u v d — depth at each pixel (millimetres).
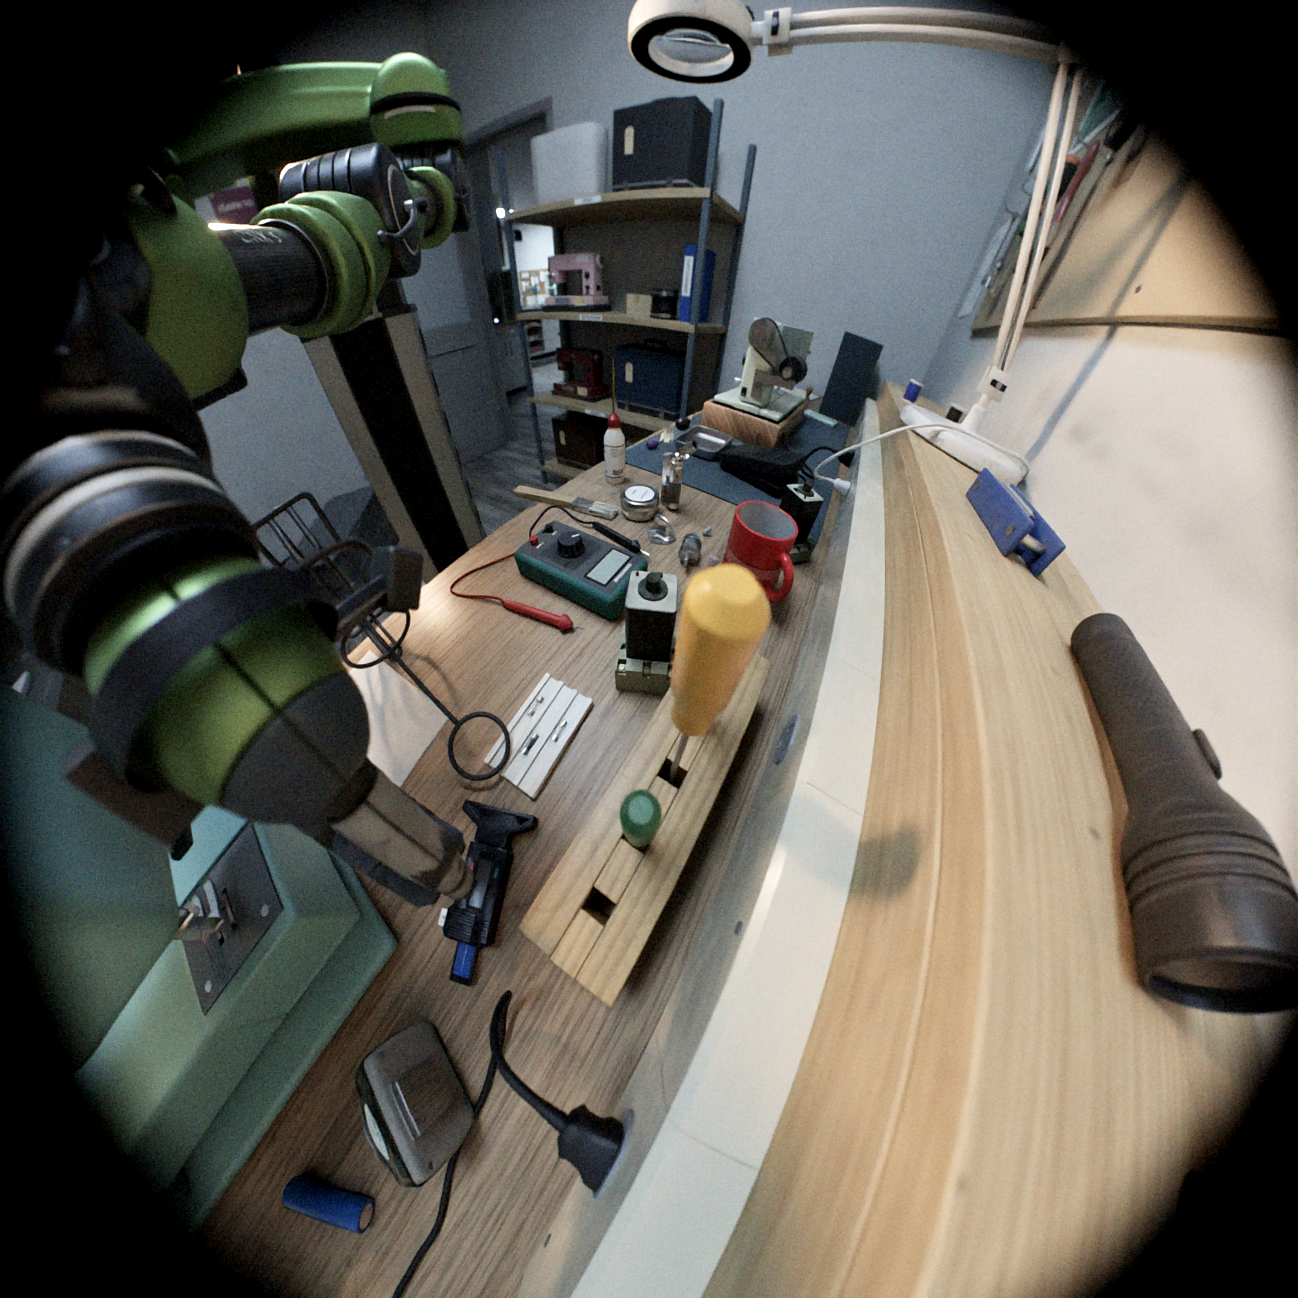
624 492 457
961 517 180
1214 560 77
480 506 2000
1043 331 277
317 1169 80
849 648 187
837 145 591
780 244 936
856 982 83
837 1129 53
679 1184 59
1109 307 145
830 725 156
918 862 86
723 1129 69
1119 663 81
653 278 1257
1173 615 103
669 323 1096
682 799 200
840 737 153
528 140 1840
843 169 642
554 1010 169
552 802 245
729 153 743
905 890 85
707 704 103
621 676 288
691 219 974
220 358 57
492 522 1896
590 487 516
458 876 119
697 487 541
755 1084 77
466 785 243
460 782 243
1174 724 54
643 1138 75
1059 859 60
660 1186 59
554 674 310
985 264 542
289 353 1003
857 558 246
